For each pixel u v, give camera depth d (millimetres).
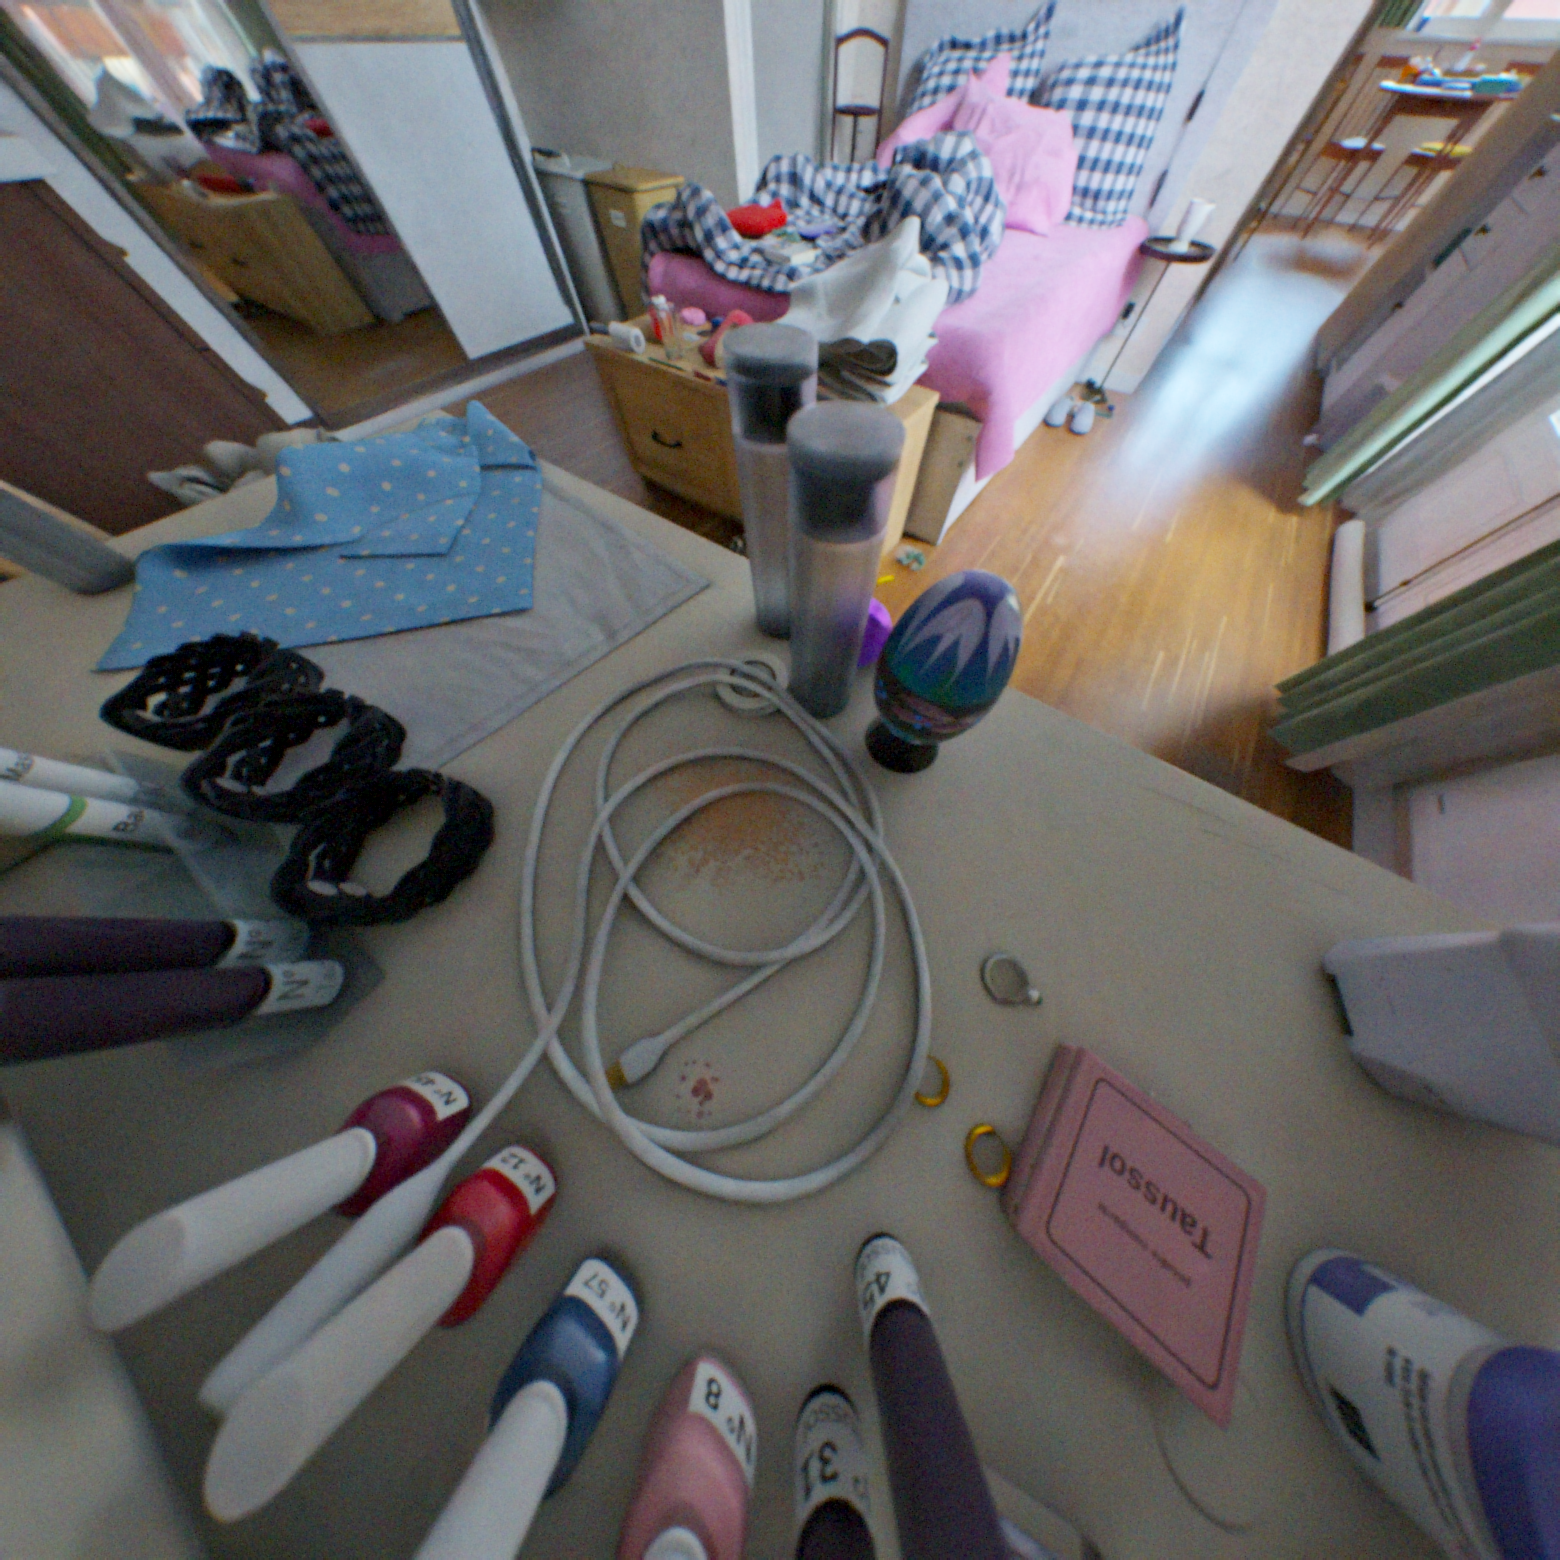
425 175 1574
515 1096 141
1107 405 2061
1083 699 1162
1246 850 188
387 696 218
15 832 132
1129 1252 114
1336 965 161
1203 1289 111
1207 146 1541
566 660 233
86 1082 140
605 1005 154
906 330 846
